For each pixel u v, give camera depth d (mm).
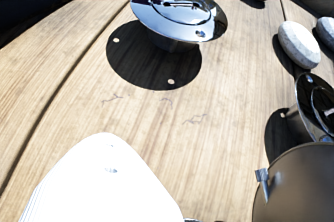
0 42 142
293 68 224
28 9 152
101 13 182
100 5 188
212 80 174
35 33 155
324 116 145
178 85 163
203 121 154
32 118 124
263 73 196
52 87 138
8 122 117
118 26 179
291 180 76
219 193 132
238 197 133
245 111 168
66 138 124
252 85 184
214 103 164
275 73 202
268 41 228
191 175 133
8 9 137
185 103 157
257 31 231
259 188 107
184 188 129
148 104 150
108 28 175
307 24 298
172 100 156
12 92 127
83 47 160
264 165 150
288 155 87
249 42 215
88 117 134
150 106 149
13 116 120
